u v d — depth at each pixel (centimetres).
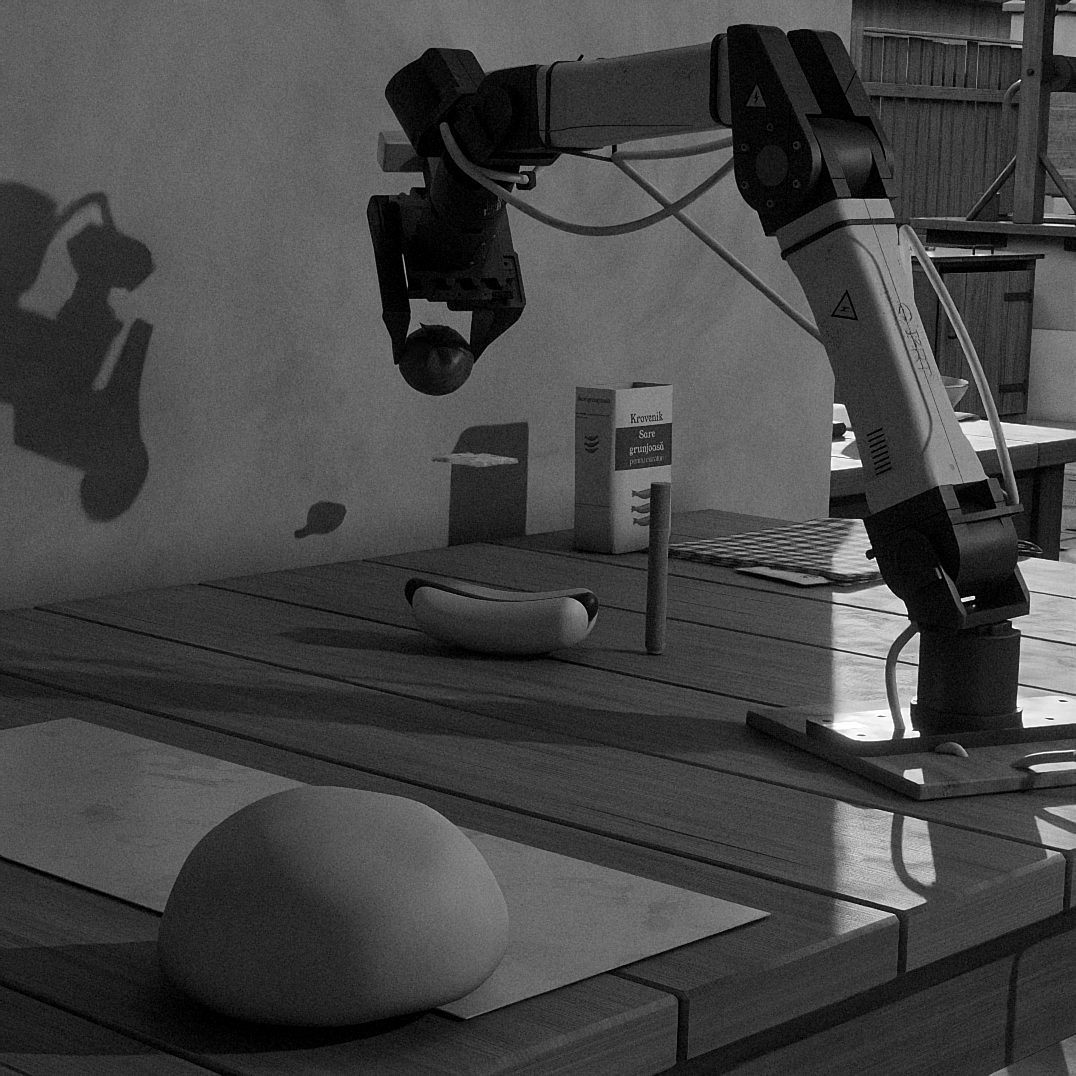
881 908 126.7
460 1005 109.8
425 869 106.8
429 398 231.8
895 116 1381.8
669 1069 121.9
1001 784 149.1
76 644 184.5
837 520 249.4
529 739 159.4
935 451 157.1
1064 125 1324.0
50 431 200.5
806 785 150.0
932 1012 139.2
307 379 220.3
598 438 229.3
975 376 161.7
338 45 218.0
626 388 236.6
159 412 208.5
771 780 151.0
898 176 1391.0
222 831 109.7
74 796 142.1
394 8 222.4
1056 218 1097.2
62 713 163.0
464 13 228.9
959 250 1067.4
